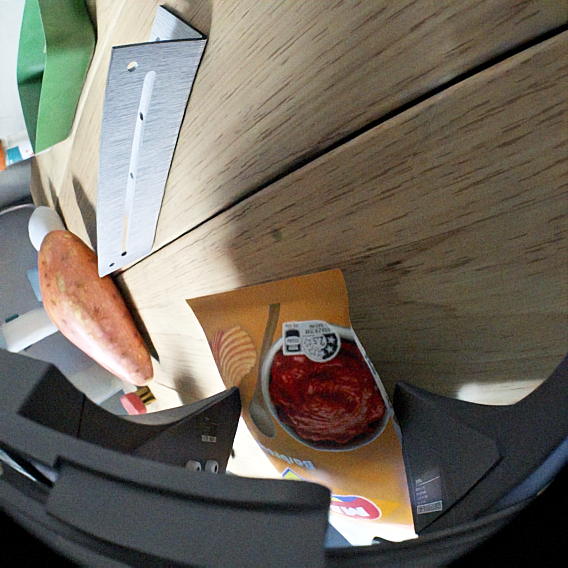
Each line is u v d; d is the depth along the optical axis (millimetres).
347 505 120
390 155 106
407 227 110
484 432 53
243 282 188
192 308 181
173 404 420
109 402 800
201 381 298
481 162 85
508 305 90
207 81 152
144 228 224
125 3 180
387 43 91
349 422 108
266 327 128
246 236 172
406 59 89
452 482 60
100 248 202
